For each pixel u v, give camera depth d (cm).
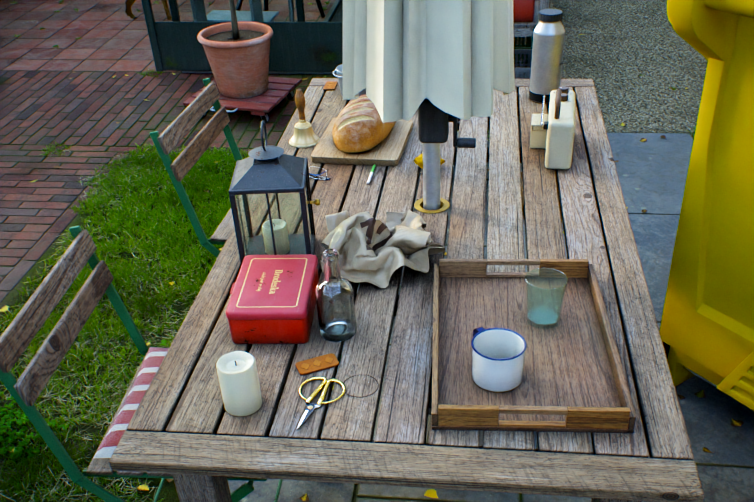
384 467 126.0
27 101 454.9
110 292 186.5
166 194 354.7
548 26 233.0
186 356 150.2
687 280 213.6
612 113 414.8
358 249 167.4
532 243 179.1
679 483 121.7
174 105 444.1
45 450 228.1
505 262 164.8
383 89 162.9
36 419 153.6
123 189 358.4
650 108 419.4
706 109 189.1
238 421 135.5
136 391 176.8
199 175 367.6
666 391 138.3
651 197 340.8
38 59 515.6
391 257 167.1
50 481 218.5
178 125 228.1
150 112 436.4
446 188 201.9
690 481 122.0
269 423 135.8
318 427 133.8
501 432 131.4
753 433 227.2
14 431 234.6
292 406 138.1
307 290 153.2
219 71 411.6
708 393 241.0
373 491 213.8
